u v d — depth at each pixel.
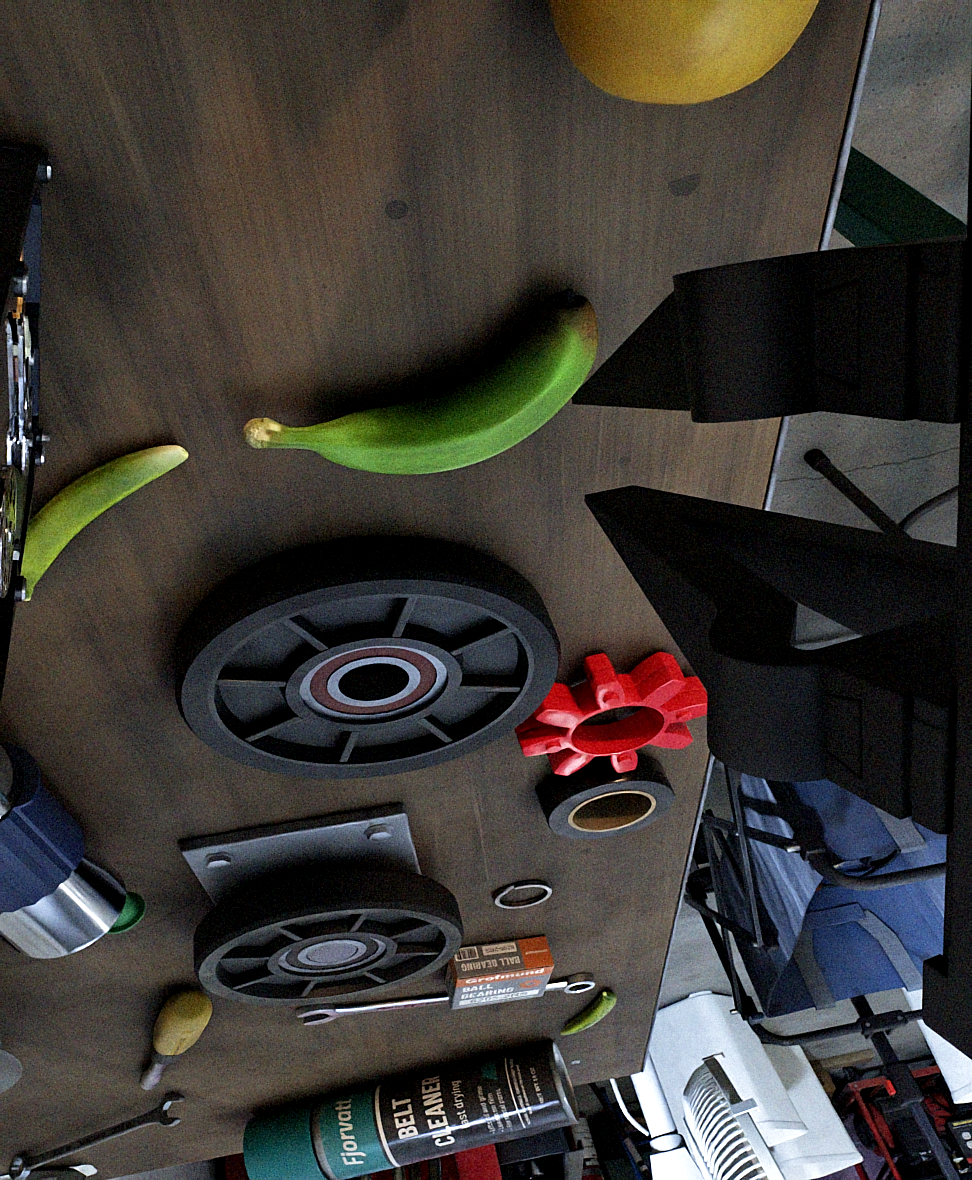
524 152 0.257
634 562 0.173
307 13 0.224
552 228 0.274
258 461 0.317
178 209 0.253
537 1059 0.792
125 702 0.396
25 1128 0.757
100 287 0.265
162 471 0.303
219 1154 0.902
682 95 0.213
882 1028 2.044
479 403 0.291
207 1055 0.708
